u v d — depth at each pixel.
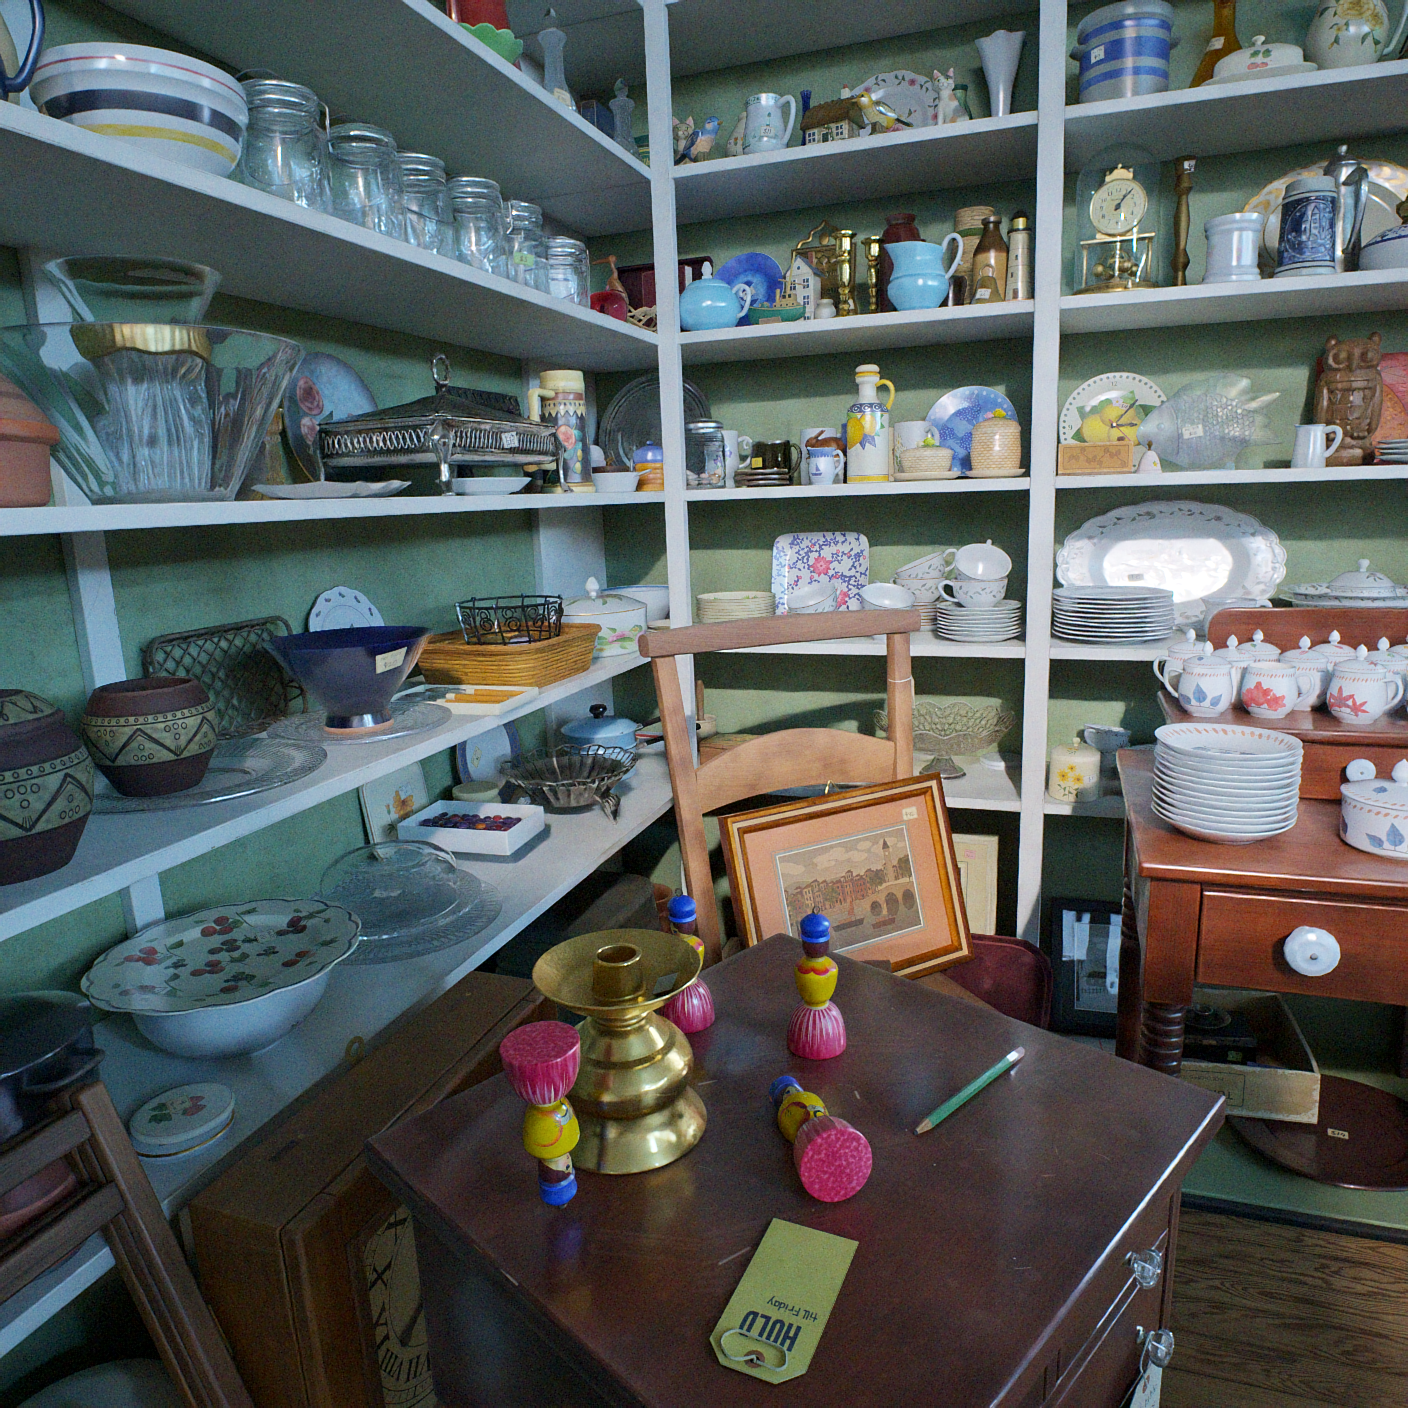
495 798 1.646
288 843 1.344
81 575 1.021
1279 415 1.713
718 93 1.923
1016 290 1.631
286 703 1.308
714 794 1.369
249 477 1.218
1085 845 1.981
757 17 1.706
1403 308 1.610
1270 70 1.387
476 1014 1.011
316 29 1.115
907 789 1.441
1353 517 1.706
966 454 1.825
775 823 1.334
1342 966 0.959
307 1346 0.729
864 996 0.802
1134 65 1.496
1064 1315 0.485
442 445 1.188
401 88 1.288
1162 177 1.699
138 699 0.907
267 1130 0.894
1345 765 1.132
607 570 2.217
